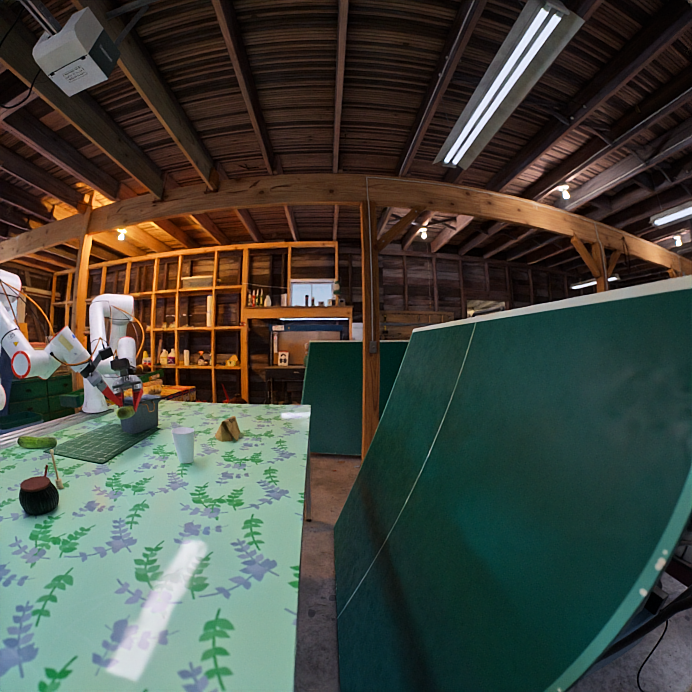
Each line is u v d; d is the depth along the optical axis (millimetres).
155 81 1196
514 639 245
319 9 956
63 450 687
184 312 5222
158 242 4638
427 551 621
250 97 1536
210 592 304
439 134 2157
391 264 5262
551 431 413
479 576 405
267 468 810
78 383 2642
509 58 666
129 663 151
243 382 4703
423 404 1103
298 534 485
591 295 394
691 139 828
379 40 1182
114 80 1176
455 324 1054
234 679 168
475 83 1284
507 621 280
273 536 474
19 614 139
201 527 474
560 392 423
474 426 688
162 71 1250
